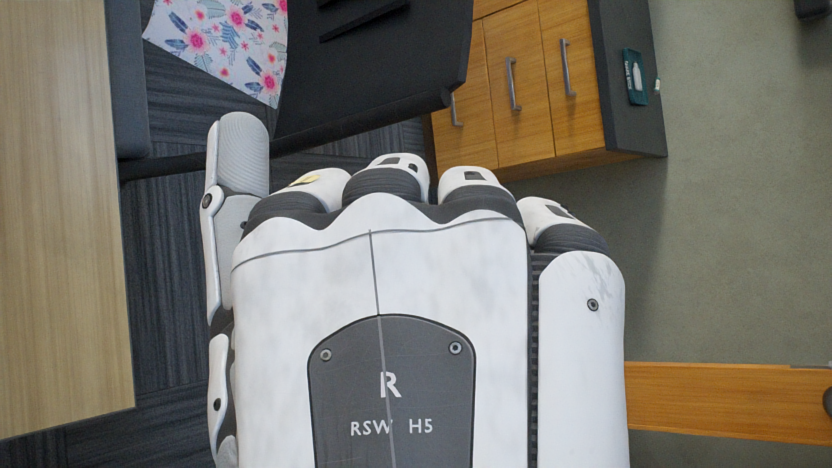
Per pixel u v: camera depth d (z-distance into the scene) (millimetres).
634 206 1806
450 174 165
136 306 1229
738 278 1633
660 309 1765
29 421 418
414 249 120
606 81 1482
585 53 1537
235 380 117
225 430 120
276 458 105
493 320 113
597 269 119
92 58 479
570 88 1564
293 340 114
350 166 1718
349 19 747
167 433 1246
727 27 1635
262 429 108
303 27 796
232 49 1457
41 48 451
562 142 1582
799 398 1375
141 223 1256
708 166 1674
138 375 1216
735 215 1634
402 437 104
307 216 128
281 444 106
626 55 1554
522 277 117
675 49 1721
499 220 122
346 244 122
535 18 1622
